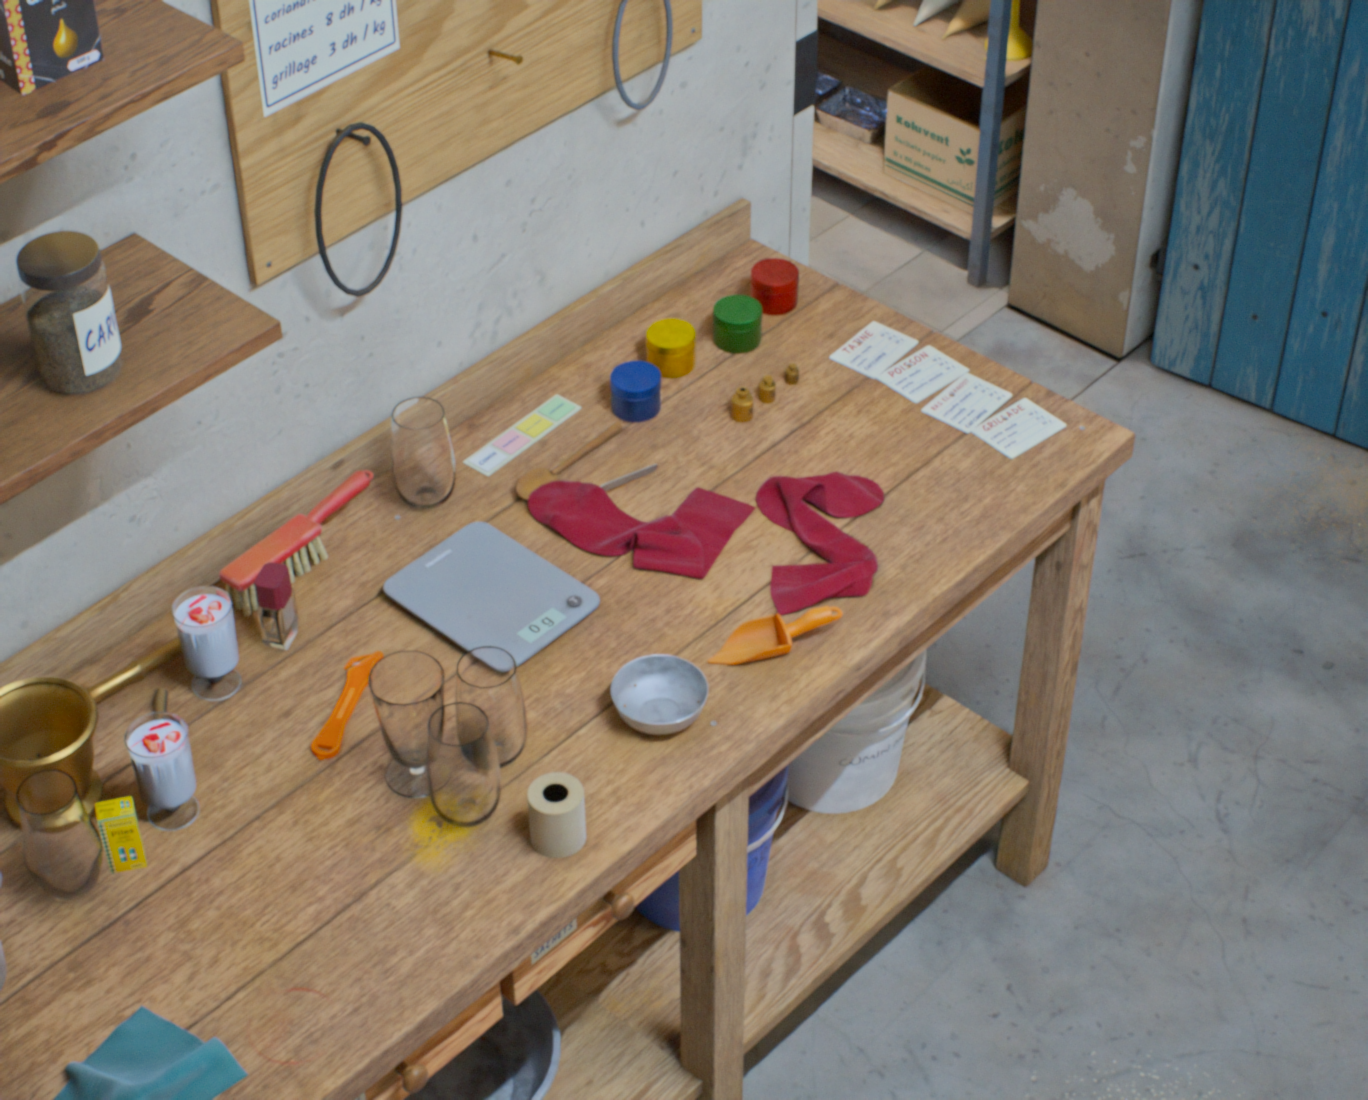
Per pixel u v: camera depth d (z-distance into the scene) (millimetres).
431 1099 3046
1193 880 3624
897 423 3070
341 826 2550
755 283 3223
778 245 3489
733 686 2711
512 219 2992
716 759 2626
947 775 3479
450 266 2942
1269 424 4461
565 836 2497
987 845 3678
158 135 2474
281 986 2388
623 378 3054
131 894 2476
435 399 3009
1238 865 3647
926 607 2814
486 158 2898
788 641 2725
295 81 2567
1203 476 4345
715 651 2754
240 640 2765
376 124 2699
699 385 3128
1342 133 4031
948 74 4888
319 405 2873
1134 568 4156
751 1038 3129
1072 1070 3360
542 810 2474
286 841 2534
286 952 2423
